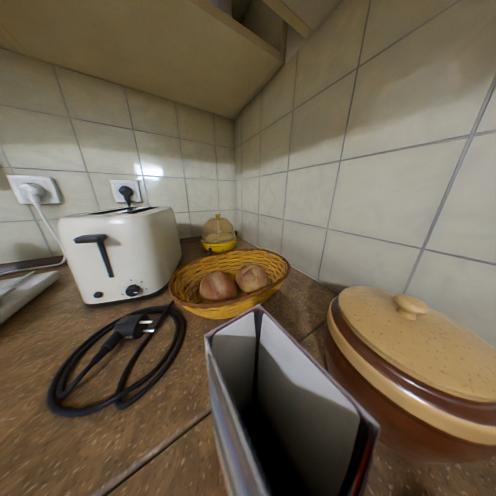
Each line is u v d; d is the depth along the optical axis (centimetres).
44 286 32.2
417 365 9.7
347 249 30.0
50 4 25.2
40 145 39.2
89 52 33.7
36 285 30.8
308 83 31.9
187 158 58.2
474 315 18.0
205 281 28.6
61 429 13.6
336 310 16.1
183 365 18.8
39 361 19.2
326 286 35.9
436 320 12.5
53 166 41.3
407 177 21.2
